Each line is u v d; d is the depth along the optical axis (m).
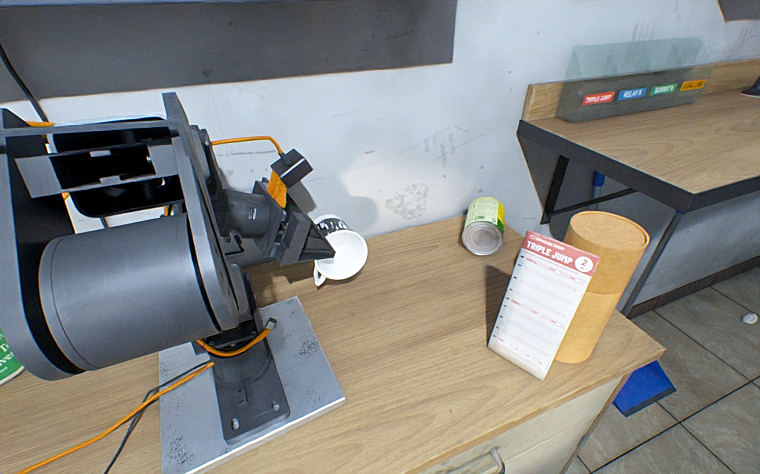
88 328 0.146
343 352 0.521
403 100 0.635
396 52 0.585
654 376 1.355
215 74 0.506
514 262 0.686
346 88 0.586
